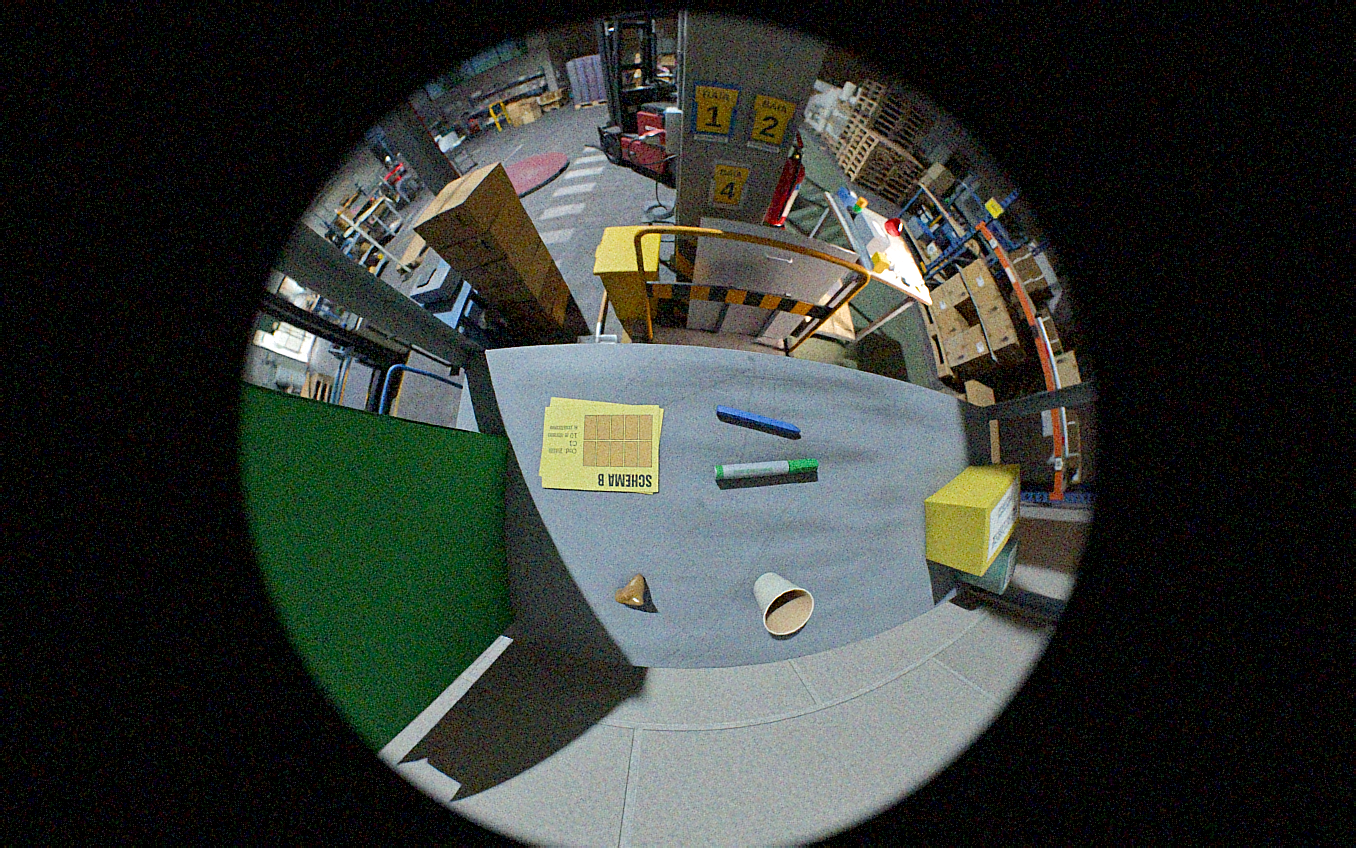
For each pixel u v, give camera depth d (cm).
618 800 6.4
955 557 19.7
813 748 10.6
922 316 176.0
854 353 168.6
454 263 81.8
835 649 27.4
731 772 9.9
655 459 27.9
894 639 24.4
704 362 29.3
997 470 19.5
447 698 12.0
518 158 214.5
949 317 141.2
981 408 29.1
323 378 142.0
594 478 27.6
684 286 107.9
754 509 27.5
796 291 112.2
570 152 208.9
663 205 121.6
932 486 27.5
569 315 171.2
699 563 26.8
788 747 11.8
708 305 138.4
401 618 9.4
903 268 82.9
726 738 14.7
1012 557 13.9
